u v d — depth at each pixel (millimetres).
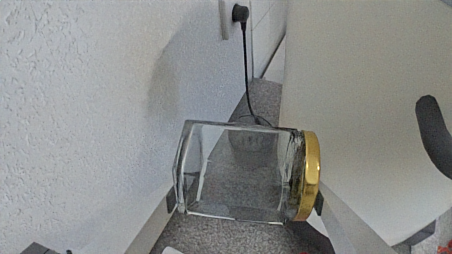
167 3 280
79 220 235
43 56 154
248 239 413
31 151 164
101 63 220
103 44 214
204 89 447
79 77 199
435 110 89
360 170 182
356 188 198
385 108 133
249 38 602
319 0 145
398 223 191
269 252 392
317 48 171
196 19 353
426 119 91
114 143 270
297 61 215
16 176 150
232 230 427
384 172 161
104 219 278
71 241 224
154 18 269
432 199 144
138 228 99
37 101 161
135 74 272
